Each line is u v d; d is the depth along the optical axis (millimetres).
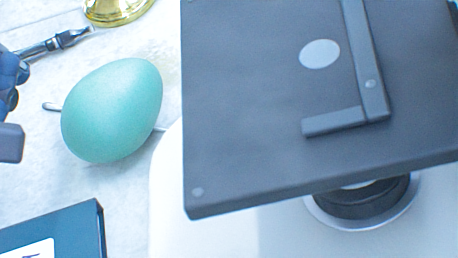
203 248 462
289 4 421
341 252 435
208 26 428
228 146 372
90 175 601
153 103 577
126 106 563
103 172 599
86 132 563
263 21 419
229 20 427
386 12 398
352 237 439
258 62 401
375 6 402
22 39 728
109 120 560
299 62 393
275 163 359
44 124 650
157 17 694
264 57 402
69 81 674
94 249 538
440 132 344
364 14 395
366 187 433
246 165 362
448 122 346
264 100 384
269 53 403
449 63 366
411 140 346
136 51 674
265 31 414
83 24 717
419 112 354
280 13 419
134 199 574
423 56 373
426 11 390
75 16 727
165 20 688
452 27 379
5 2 772
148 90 573
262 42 409
